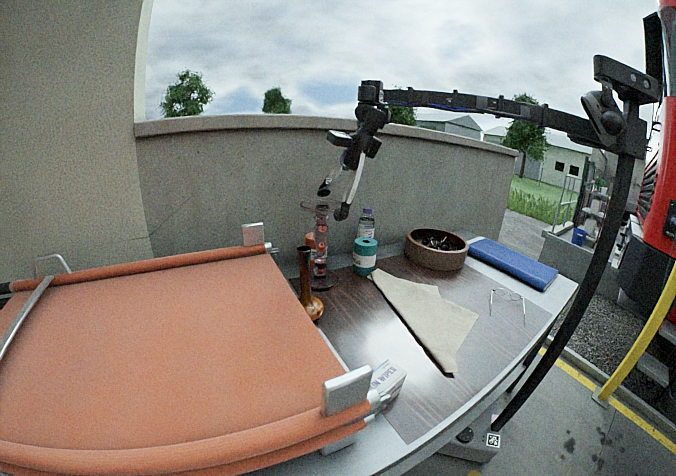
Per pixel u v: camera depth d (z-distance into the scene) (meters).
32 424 0.127
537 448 0.688
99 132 0.489
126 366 0.292
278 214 0.847
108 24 0.370
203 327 0.408
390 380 0.387
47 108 0.367
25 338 0.248
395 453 0.310
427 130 0.983
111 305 0.414
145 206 0.632
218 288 0.524
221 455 0.195
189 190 0.683
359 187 0.956
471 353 0.507
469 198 1.319
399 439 0.334
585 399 0.832
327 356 0.375
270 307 0.481
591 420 0.696
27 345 0.238
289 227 0.884
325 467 0.289
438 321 0.616
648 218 0.809
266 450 0.217
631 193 4.726
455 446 0.716
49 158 0.423
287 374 0.337
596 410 0.735
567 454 0.591
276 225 0.858
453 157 1.141
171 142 0.608
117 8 0.360
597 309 2.257
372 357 0.510
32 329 0.276
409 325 0.595
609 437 0.545
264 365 0.349
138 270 0.538
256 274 0.591
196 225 0.730
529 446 0.712
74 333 0.315
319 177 0.866
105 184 0.548
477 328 0.586
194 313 0.439
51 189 0.454
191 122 0.599
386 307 0.677
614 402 0.718
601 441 0.554
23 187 0.392
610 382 0.746
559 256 3.233
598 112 0.294
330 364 0.360
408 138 0.977
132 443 0.187
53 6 0.226
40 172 0.417
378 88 0.566
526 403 0.941
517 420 0.863
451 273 0.858
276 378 0.328
